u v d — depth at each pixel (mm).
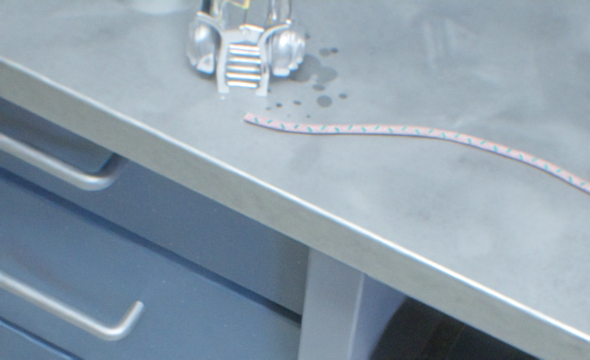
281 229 881
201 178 880
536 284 831
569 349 830
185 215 1035
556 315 822
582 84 899
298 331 1089
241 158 863
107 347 1288
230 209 998
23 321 1336
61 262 1197
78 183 989
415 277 850
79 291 1224
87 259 1169
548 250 842
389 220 847
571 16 923
